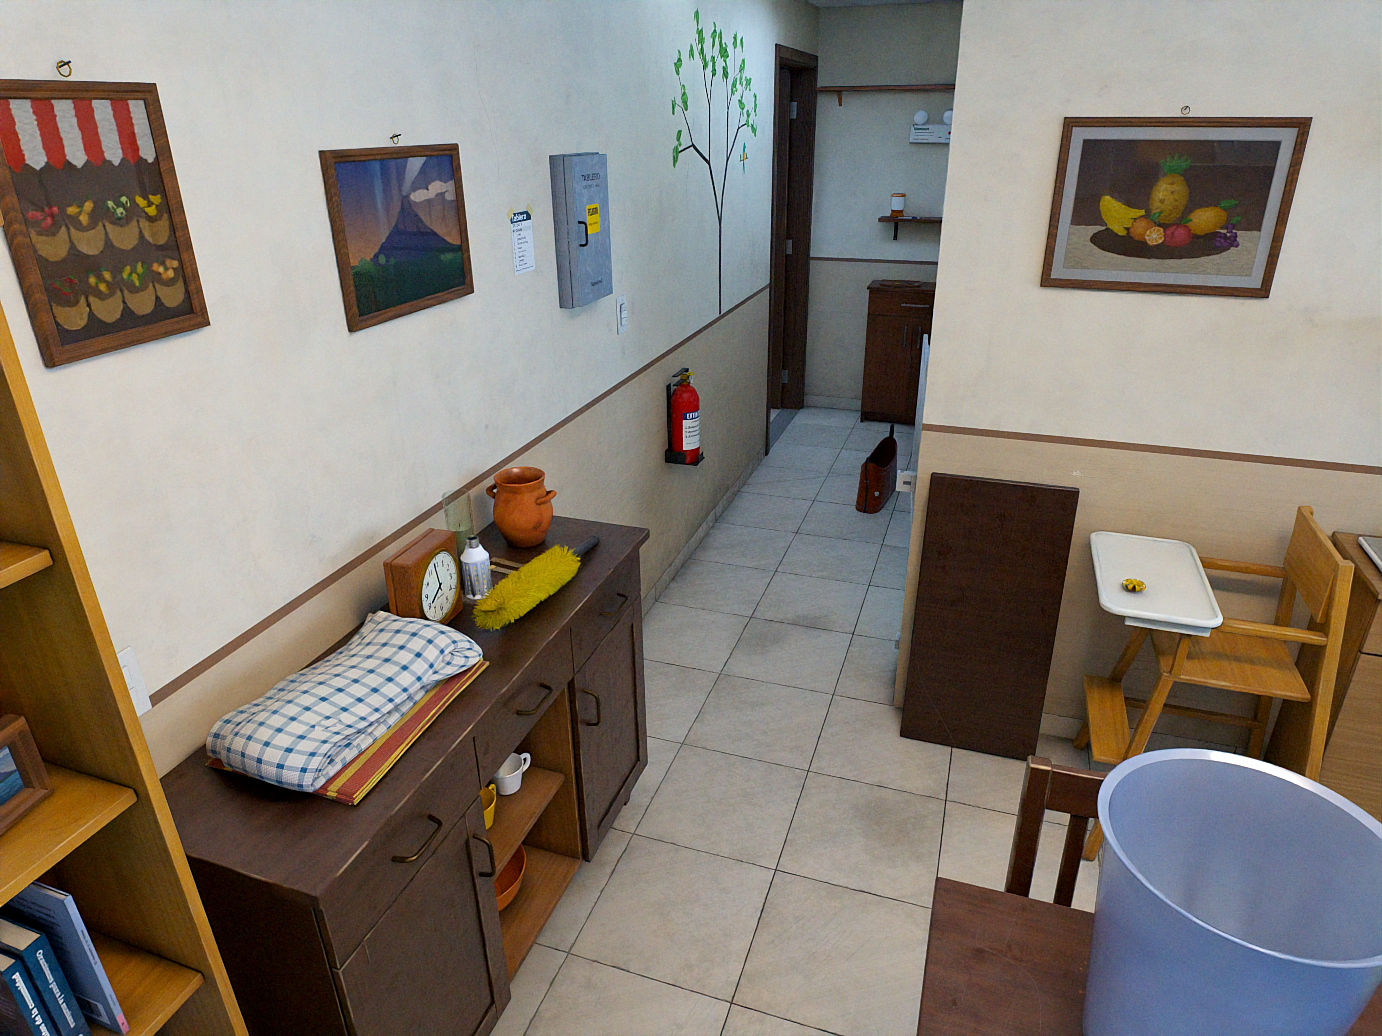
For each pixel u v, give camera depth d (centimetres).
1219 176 200.4
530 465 239.7
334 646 169.5
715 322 382.3
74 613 93.4
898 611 343.4
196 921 112.2
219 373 138.2
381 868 130.5
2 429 85.2
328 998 127.8
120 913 118.2
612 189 266.7
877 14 485.0
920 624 261.8
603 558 202.4
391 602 164.6
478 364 208.9
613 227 270.9
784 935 207.3
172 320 127.2
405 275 177.2
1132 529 240.0
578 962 201.1
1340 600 187.2
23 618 97.2
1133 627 250.8
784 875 223.9
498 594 170.5
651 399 320.5
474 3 188.7
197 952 115.1
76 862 116.6
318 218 154.0
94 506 120.8
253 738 129.0
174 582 135.0
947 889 126.5
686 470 369.8
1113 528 241.6
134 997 113.3
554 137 229.2
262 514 150.5
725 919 211.7
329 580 168.7
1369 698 204.0
